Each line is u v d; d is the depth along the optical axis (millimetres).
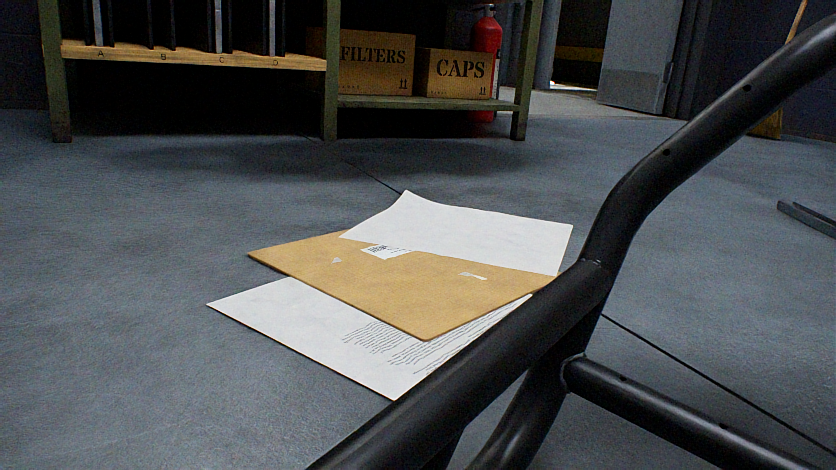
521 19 4785
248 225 952
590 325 393
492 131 2245
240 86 2190
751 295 822
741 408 547
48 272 721
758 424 524
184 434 455
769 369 622
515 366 306
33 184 1087
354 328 636
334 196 1164
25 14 1846
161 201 1044
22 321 602
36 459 417
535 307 340
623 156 1906
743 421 527
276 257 810
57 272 723
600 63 6304
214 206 1039
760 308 779
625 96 3637
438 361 583
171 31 1506
